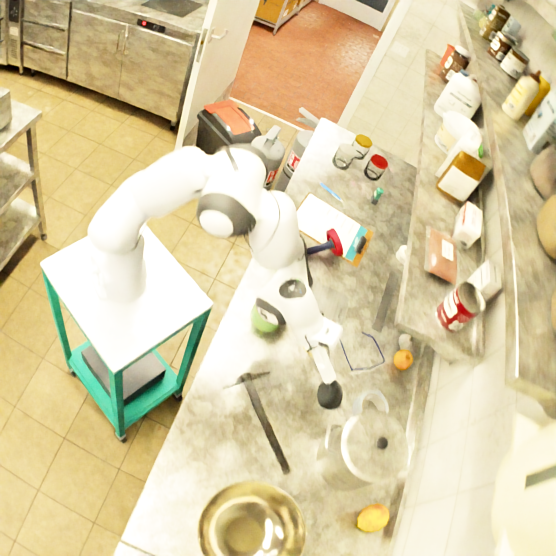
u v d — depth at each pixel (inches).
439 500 40.12
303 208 69.73
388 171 83.33
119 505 68.09
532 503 17.52
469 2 88.84
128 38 101.09
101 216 38.08
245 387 50.94
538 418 31.92
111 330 48.20
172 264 55.52
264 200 34.78
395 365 58.24
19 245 81.09
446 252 51.77
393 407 55.11
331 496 46.25
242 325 55.37
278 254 37.11
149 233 57.02
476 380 45.42
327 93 163.05
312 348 45.36
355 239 69.47
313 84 164.00
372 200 75.27
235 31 102.89
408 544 40.45
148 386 72.51
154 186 34.72
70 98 120.75
